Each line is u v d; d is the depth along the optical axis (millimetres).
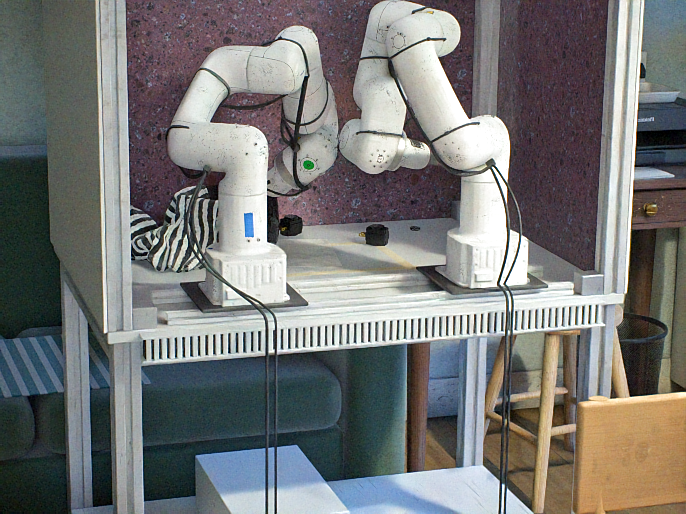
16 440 3303
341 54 3267
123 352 2621
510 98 3282
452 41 2787
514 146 3278
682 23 4446
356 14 3256
